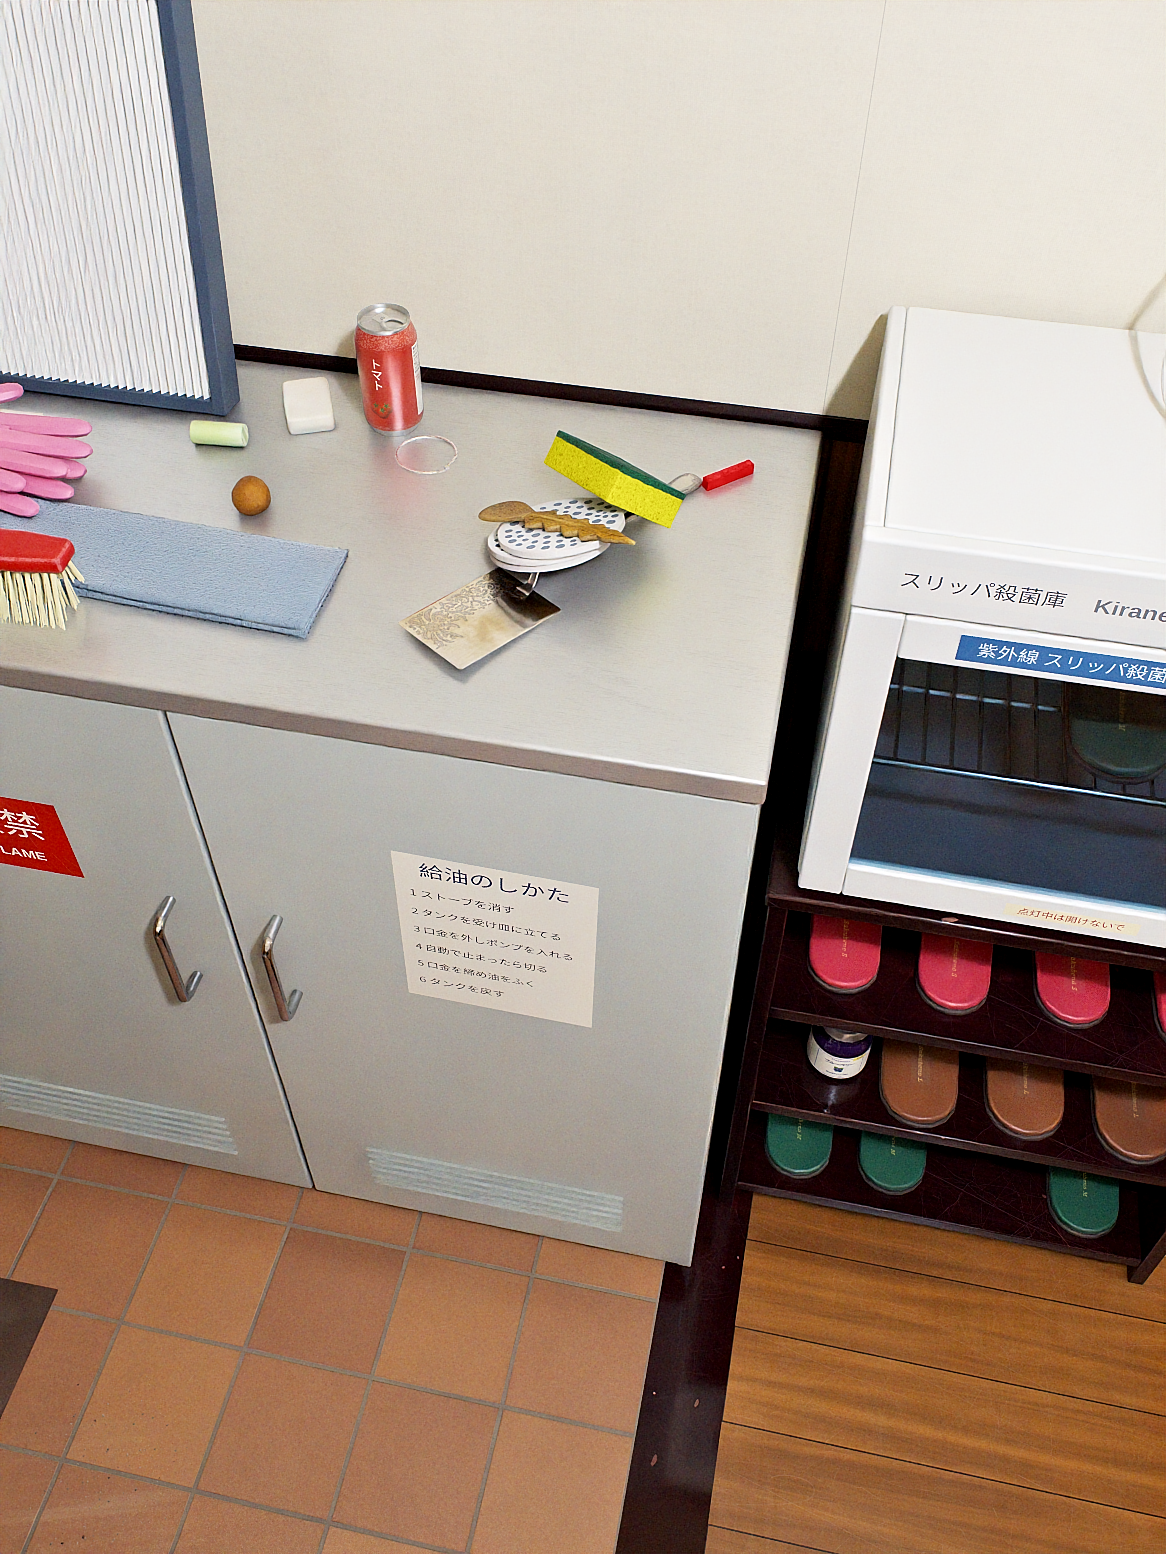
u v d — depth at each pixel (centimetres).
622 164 111.7
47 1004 145.8
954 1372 158.8
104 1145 170.3
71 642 106.9
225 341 122.9
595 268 118.8
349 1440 154.0
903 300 115.3
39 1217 170.7
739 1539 147.6
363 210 119.3
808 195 110.5
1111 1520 148.9
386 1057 139.1
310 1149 158.9
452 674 104.7
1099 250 109.0
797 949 143.7
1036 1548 147.1
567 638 107.3
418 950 123.4
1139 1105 151.4
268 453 122.7
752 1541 147.5
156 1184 173.5
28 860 125.7
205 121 112.9
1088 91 100.8
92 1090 159.2
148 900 126.6
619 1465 152.3
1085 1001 137.9
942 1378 158.4
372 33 108.2
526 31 105.7
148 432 124.7
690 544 114.6
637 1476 151.6
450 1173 154.7
